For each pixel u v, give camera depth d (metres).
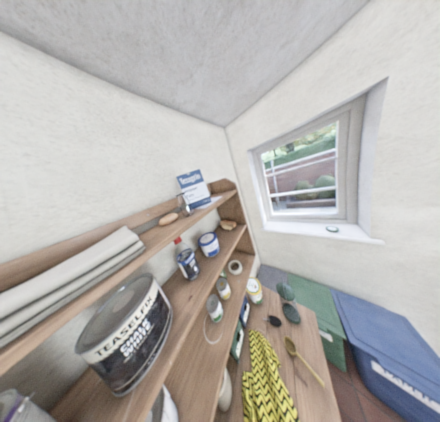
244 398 0.532
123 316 0.249
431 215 0.643
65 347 0.299
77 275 0.178
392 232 0.731
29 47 0.312
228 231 0.697
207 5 0.331
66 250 0.291
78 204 0.322
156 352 0.277
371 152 0.671
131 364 0.246
